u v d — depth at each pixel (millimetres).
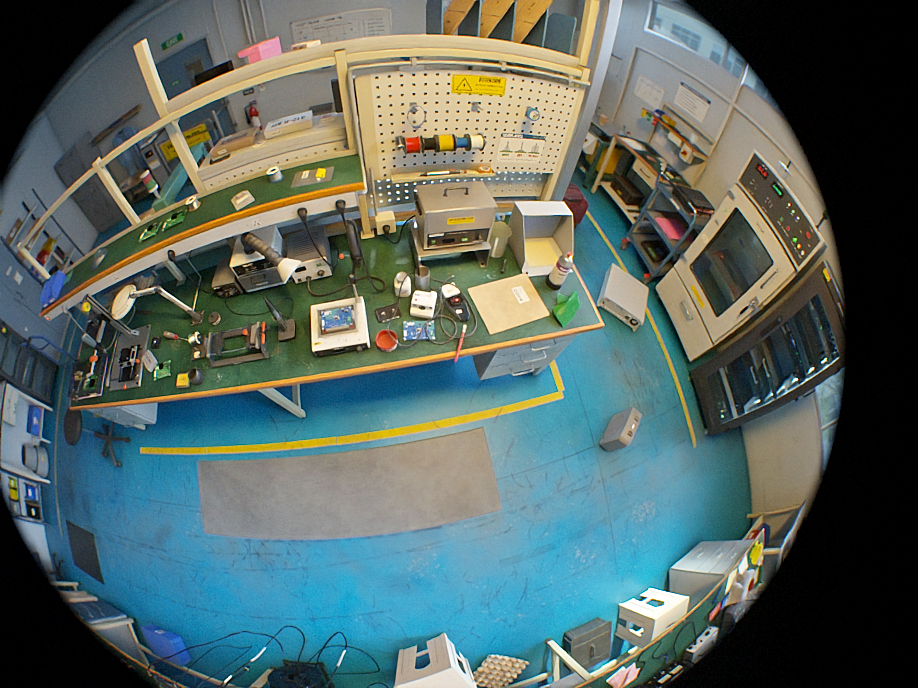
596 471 1539
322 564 1346
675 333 1958
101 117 1642
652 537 1254
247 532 1403
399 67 2571
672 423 1618
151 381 1038
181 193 3080
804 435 621
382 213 1247
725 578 490
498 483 1560
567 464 1579
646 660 395
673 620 604
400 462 1632
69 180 1835
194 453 1618
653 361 1854
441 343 1097
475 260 1277
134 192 3104
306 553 1373
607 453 1584
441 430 1716
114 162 2430
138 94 1765
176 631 890
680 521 1257
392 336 1115
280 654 980
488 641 1069
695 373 1651
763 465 1078
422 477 1591
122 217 3039
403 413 1766
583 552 1302
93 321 895
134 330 1123
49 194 1557
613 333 1972
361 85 720
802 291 526
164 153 2445
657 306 2083
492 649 1033
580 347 1929
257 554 1343
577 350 1919
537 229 1276
